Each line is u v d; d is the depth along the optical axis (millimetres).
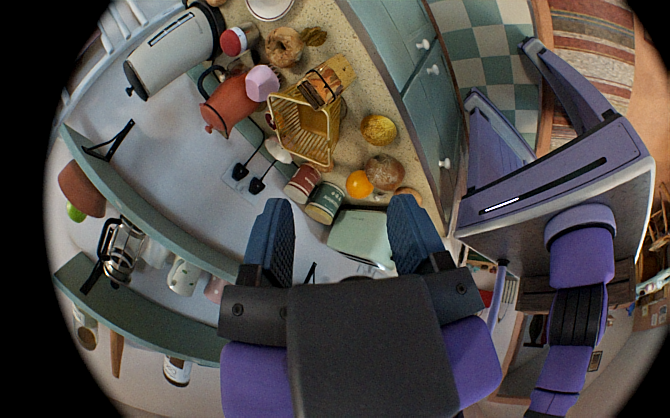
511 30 459
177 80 260
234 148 472
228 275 320
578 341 102
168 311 261
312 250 760
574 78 221
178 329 237
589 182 166
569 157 220
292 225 112
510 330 1420
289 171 634
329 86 226
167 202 306
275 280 71
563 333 136
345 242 636
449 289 58
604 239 135
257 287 51
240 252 505
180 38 126
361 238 607
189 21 118
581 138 195
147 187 249
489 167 630
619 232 145
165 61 129
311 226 753
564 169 229
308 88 209
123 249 133
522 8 320
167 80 167
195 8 111
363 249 580
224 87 288
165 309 255
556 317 164
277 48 237
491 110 774
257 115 461
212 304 401
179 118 304
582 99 212
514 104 803
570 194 204
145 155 233
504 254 473
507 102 821
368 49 227
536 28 362
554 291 401
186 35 134
